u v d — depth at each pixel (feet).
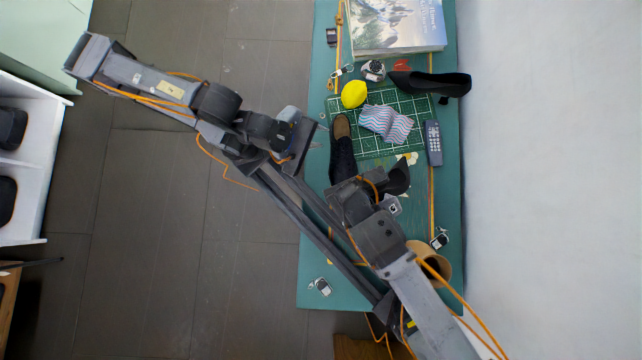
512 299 2.149
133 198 4.579
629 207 1.348
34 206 4.294
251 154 2.404
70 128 4.758
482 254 2.587
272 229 4.509
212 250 4.458
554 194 1.798
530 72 2.068
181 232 4.497
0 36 3.574
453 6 2.916
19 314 4.305
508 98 2.312
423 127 2.695
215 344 4.247
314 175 2.644
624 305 1.350
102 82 1.435
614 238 1.412
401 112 2.729
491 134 2.532
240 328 4.282
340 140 2.384
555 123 1.816
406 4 2.710
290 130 1.496
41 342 4.245
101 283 4.378
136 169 4.651
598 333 1.471
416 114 2.726
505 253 2.258
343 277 2.504
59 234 4.487
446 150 2.683
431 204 2.603
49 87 4.586
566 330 1.663
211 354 4.226
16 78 3.933
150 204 4.564
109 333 4.268
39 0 4.023
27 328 4.275
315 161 2.664
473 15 2.966
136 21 5.062
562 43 1.790
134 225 4.513
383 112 2.639
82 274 4.395
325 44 2.848
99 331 4.272
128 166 4.659
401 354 3.713
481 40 2.780
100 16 5.080
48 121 4.501
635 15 1.362
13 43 3.722
